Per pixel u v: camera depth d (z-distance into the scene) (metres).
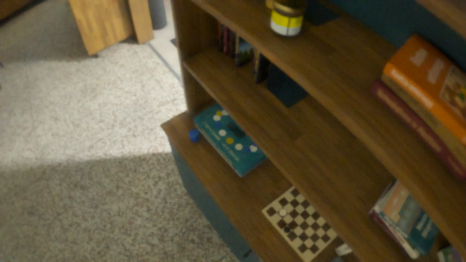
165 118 2.093
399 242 0.526
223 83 0.833
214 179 0.973
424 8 0.392
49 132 2.002
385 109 0.399
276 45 0.481
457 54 0.373
